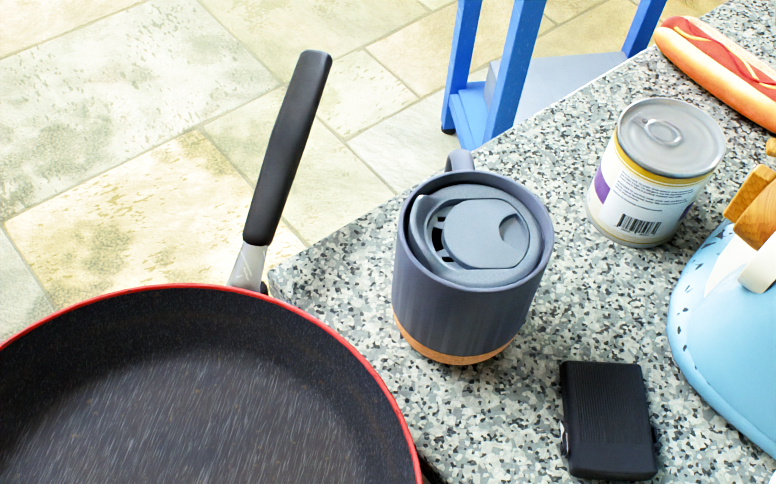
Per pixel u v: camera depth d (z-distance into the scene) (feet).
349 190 5.604
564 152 1.961
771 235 1.312
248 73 6.251
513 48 4.056
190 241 5.292
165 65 6.262
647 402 1.579
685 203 1.674
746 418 1.462
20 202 5.420
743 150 1.991
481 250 1.378
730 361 1.435
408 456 1.330
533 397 1.575
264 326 1.514
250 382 1.539
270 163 1.630
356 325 1.653
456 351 1.497
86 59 6.263
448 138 5.935
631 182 1.646
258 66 6.303
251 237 1.561
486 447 1.511
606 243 1.804
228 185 5.583
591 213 1.822
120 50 6.340
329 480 1.434
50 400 1.489
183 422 1.486
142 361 1.550
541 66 5.246
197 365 1.555
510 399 1.570
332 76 6.270
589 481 1.481
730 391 1.462
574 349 1.642
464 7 4.937
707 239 1.709
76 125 5.852
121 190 5.518
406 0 6.861
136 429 1.474
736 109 2.030
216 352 1.562
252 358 1.555
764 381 1.384
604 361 1.628
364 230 1.796
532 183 1.899
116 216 5.386
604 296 1.721
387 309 1.678
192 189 5.550
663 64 2.166
